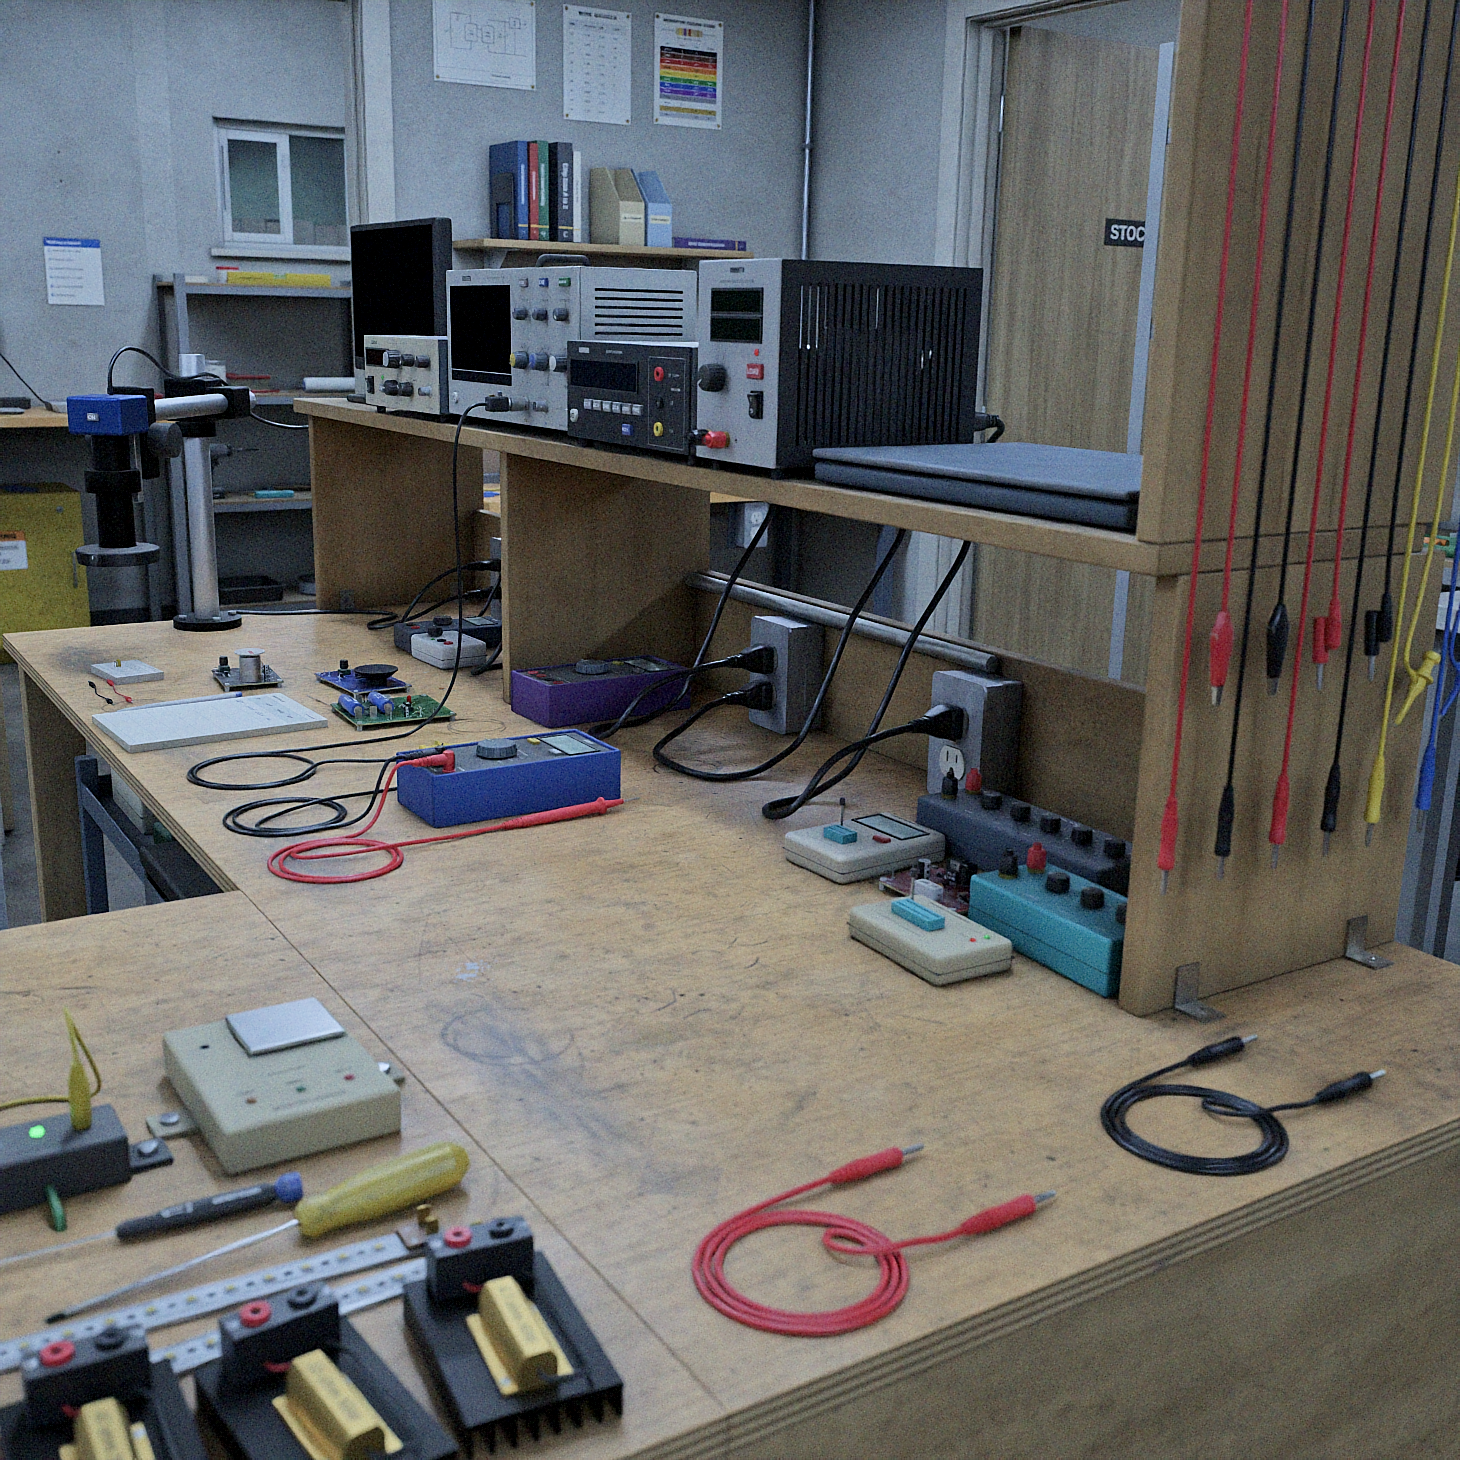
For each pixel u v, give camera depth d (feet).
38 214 19.339
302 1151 2.655
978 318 4.233
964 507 3.531
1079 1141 2.772
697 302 14.771
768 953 3.564
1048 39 13.368
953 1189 2.609
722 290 4.084
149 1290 2.294
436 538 7.726
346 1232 2.449
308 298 21.300
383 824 4.399
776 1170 2.655
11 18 18.730
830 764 4.439
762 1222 2.483
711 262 4.119
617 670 5.711
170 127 19.917
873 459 3.760
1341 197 3.051
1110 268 14.380
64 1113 2.618
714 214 14.663
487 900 3.847
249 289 19.799
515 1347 2.030
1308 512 3.204
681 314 5.070
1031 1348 2.374
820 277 3.937
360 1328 2.219
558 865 4.103
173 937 3.578
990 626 14.472
